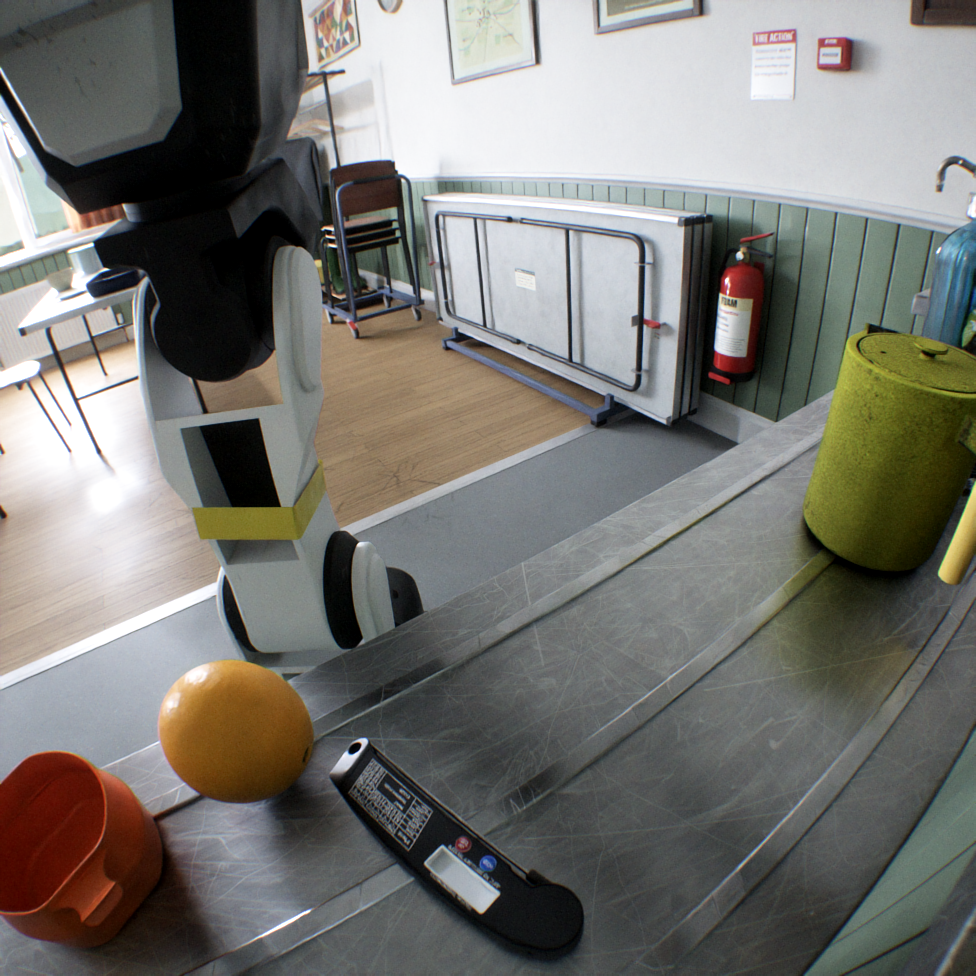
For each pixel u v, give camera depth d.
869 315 1.453
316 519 0.592
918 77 1.052
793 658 0.327
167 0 0.259
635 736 0.297
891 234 1.299
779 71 1.344
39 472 2.369
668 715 0.306
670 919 0.212
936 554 0.386
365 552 0.634
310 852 0.250
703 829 0.246
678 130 1.732
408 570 1.616
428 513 1.843
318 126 4.380
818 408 0.601
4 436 2.838
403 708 0.325
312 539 0.573
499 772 0.286
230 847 0.251
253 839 0.255
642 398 2.157
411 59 2.849
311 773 0.289
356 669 0.352
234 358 0.475
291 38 0.386
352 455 2.208
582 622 0.373
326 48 3.644
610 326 2.149
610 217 1.912
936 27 0.955
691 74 1.585
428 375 2.836
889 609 0.348
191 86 0.301
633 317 1.931
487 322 2.910
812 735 0.280
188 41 0.281
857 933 0.450
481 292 2.777
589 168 2.154
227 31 0.294
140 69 0.280
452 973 0.200
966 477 0.325
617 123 1.932
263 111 0.357
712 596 0.380
